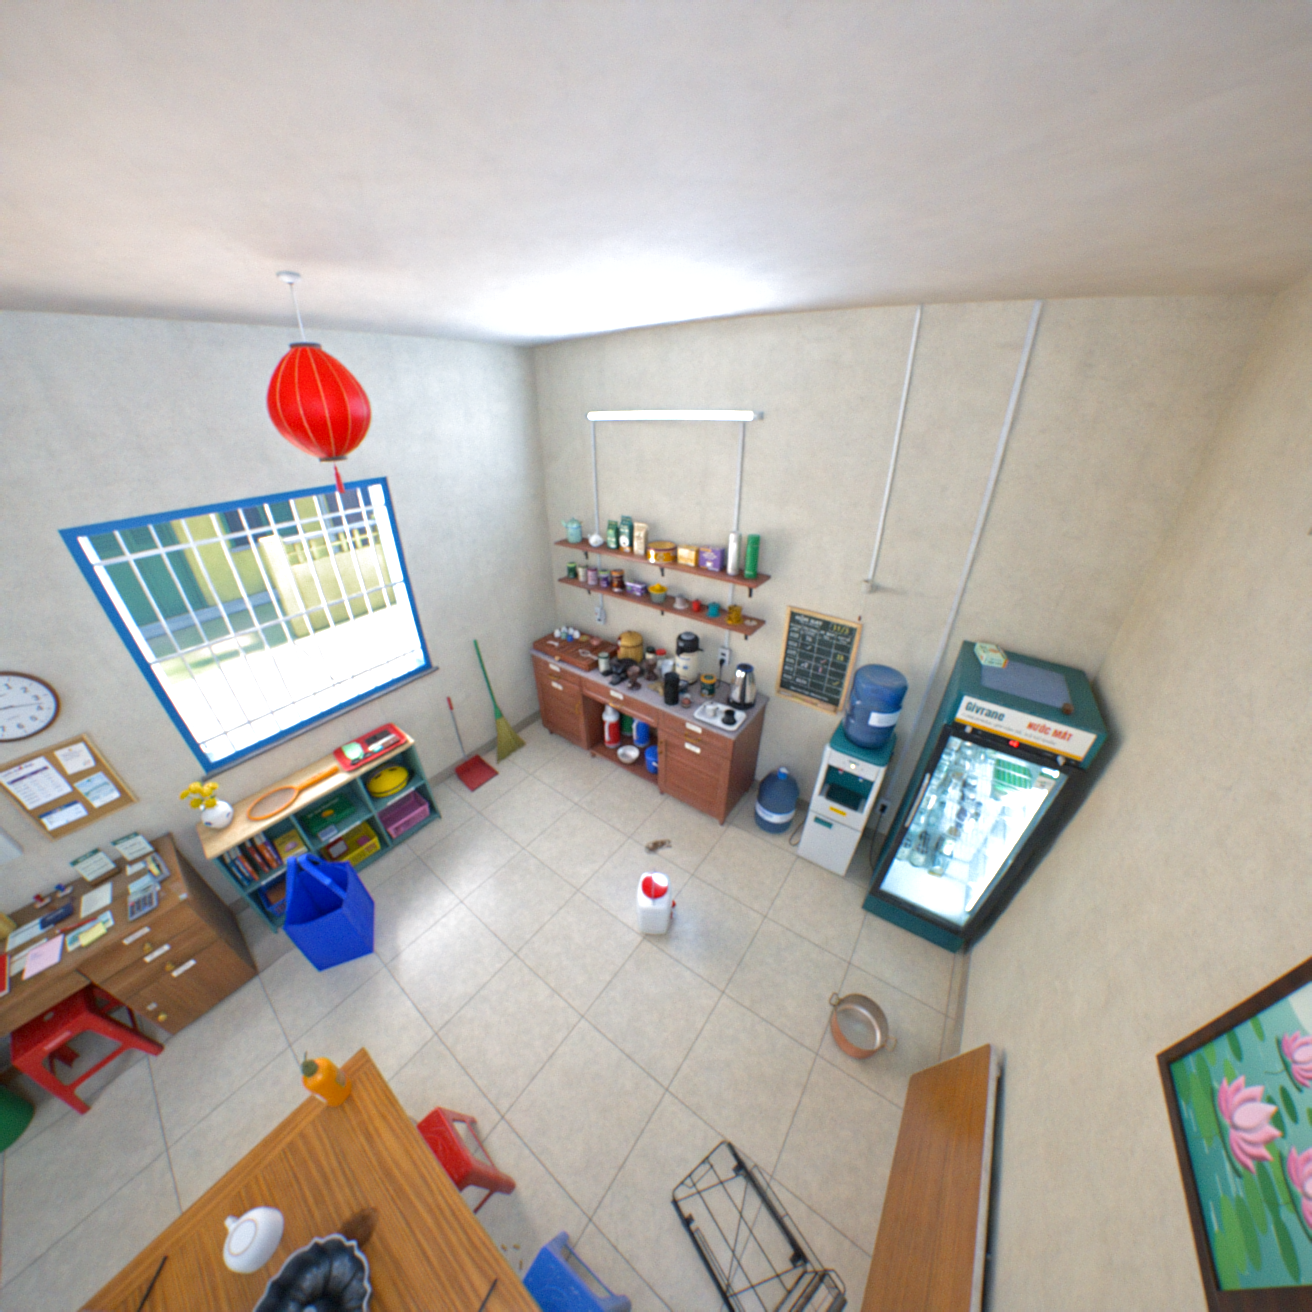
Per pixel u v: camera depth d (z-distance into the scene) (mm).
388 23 435
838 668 2507
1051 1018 1163
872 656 2368
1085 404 1447
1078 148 621
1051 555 1699
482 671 3371
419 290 1479
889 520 2050
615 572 3056
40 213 703
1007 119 578
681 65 522
